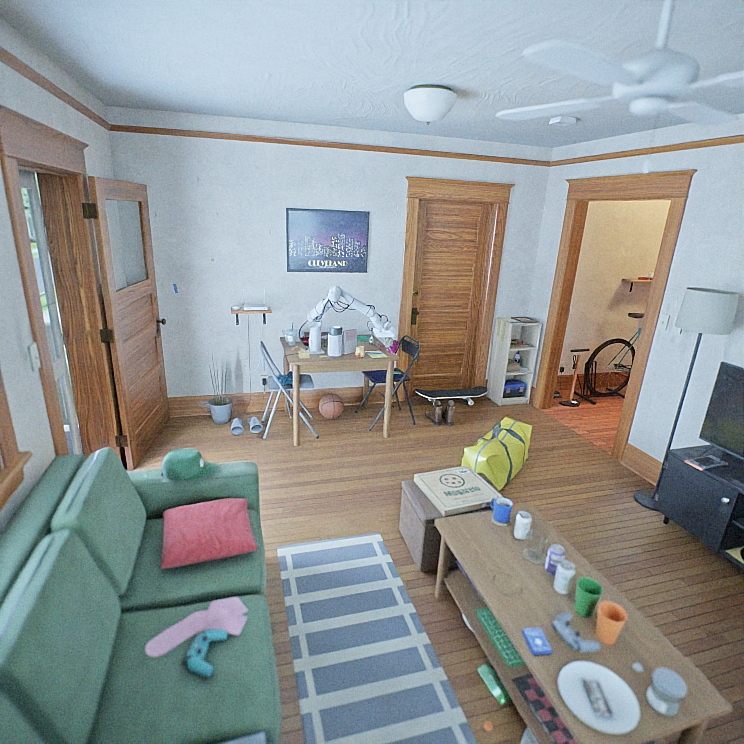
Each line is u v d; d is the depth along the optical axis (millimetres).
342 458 3695
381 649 2068
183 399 4274
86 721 1239
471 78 2394
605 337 5373
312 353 3806
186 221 3819
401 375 4271
